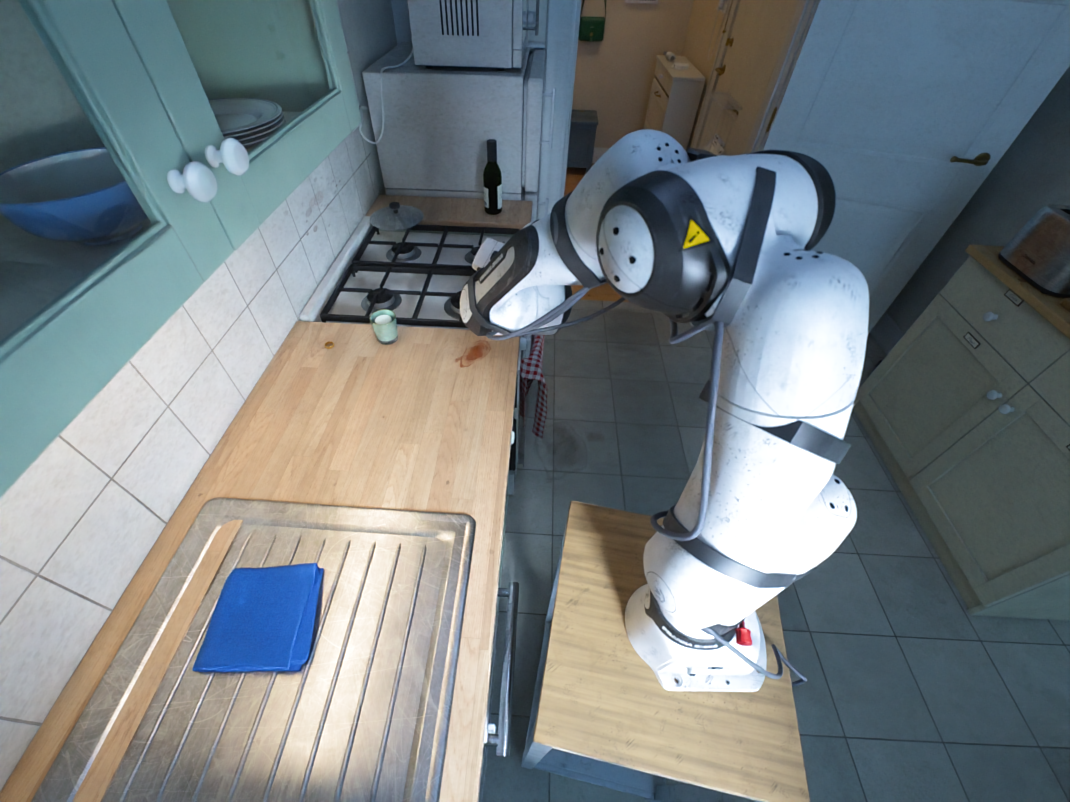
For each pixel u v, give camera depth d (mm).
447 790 548
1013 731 1319
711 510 410
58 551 595
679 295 335
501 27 1356
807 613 1550
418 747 575
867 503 1851
